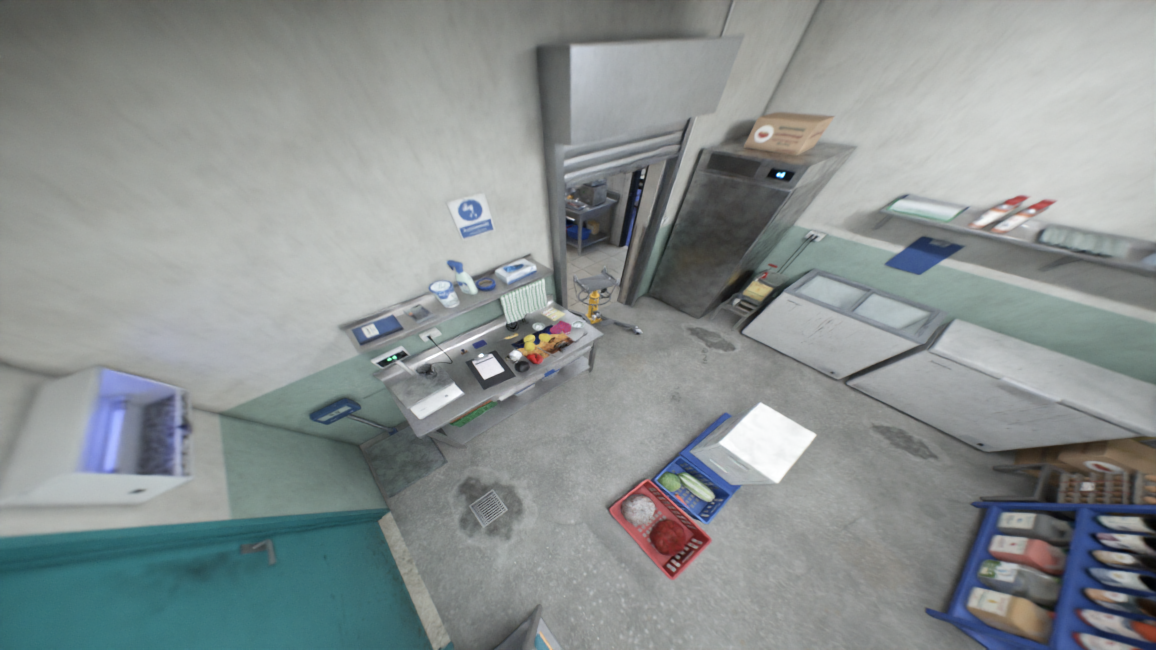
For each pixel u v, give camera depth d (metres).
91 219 0.793
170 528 0.930
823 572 1.741
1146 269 1.415
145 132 0.742
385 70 0.909
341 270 1.279
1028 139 1.563
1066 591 1.309
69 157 0.707
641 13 1.220
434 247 1.461
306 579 1.273
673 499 2.038
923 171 1.889
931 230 2.032
